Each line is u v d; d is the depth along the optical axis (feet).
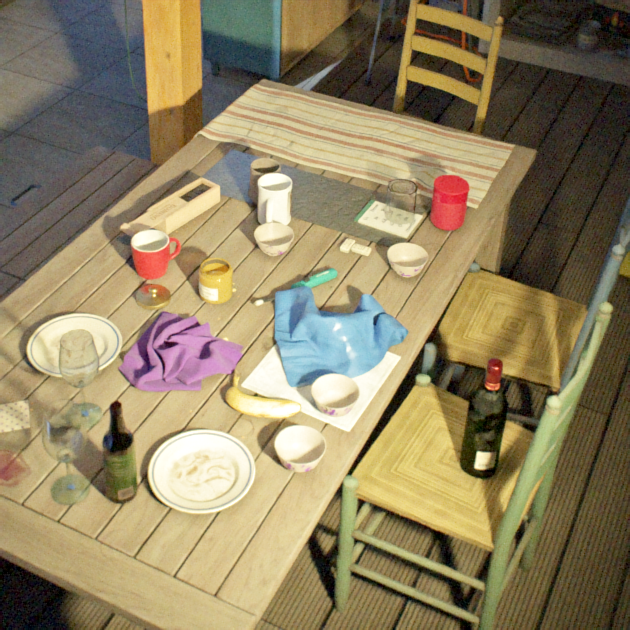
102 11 18.372
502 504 7.708
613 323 11.721
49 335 7.558
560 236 13.087
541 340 9.226
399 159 9.799
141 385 7.144
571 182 14.150
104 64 16.668
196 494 6.432
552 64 16.942
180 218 8.764
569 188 14.014
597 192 13.952
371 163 9.728
